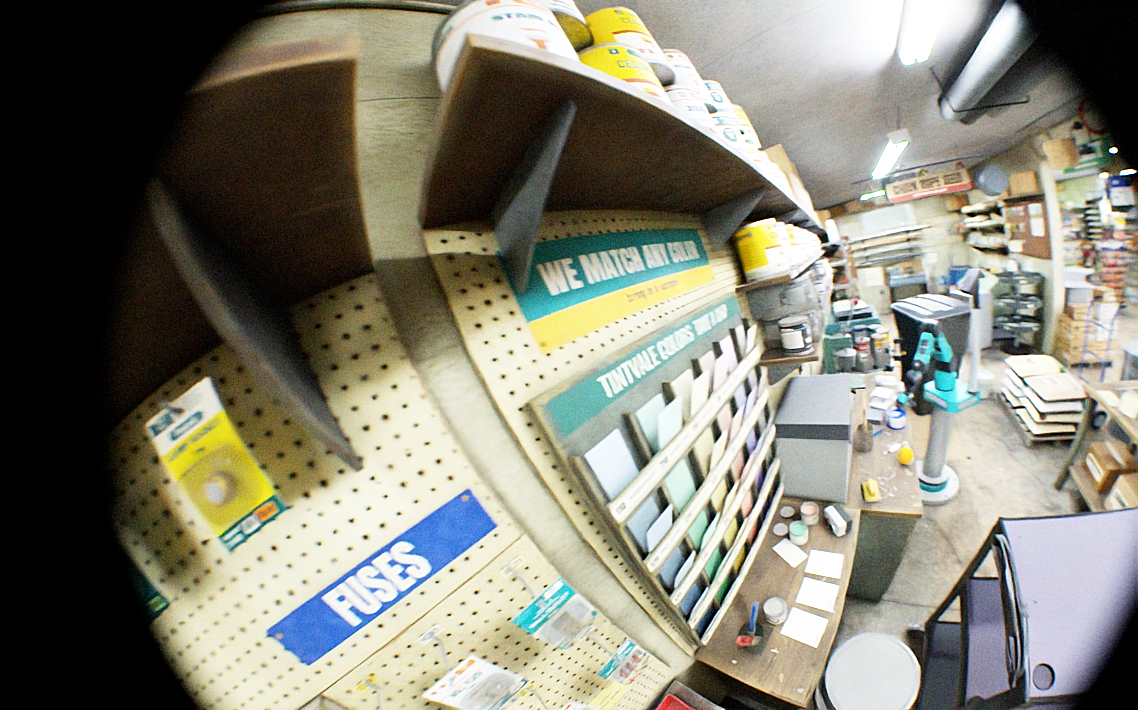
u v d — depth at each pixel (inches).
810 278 35.65
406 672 6.76
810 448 36.63
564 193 13.28
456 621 9.45
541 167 8.25
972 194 78.82
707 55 20.81
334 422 6.95
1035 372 36.97
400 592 7.91
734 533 28.88
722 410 26.87
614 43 8.25
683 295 24.87
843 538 31.07
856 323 86.96
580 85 5.58
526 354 13.97
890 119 36.27
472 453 12.04
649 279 21.42
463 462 11.17
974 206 75.37
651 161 12.75
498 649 10.56
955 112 15.99
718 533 24.10
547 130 7.13
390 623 7.17
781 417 39.52
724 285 31.65
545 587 13.40
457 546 10.31
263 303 3.68
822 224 109.82
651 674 19.23
